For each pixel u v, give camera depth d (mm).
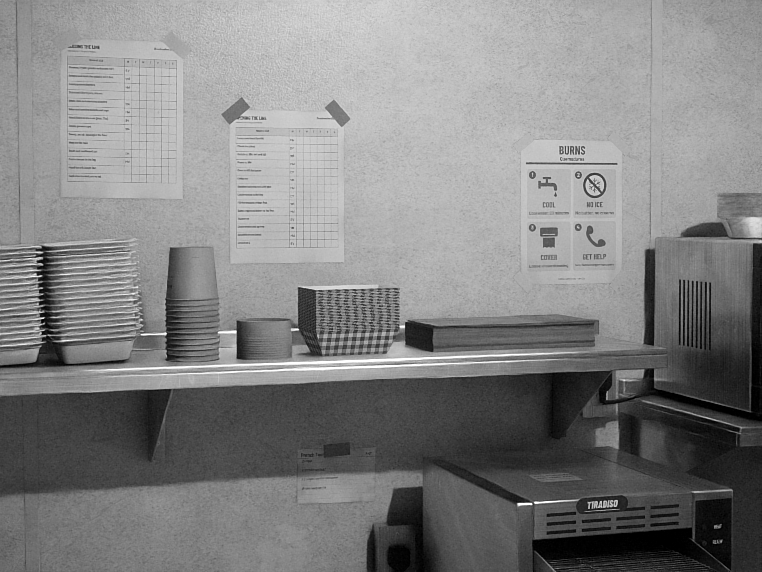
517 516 2327
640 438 2947
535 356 2593
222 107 2711
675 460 2814
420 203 2833
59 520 2661
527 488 2446
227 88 2712
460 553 2568
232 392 2743
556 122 2908
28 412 2633
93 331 2427
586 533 2362
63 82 2624
